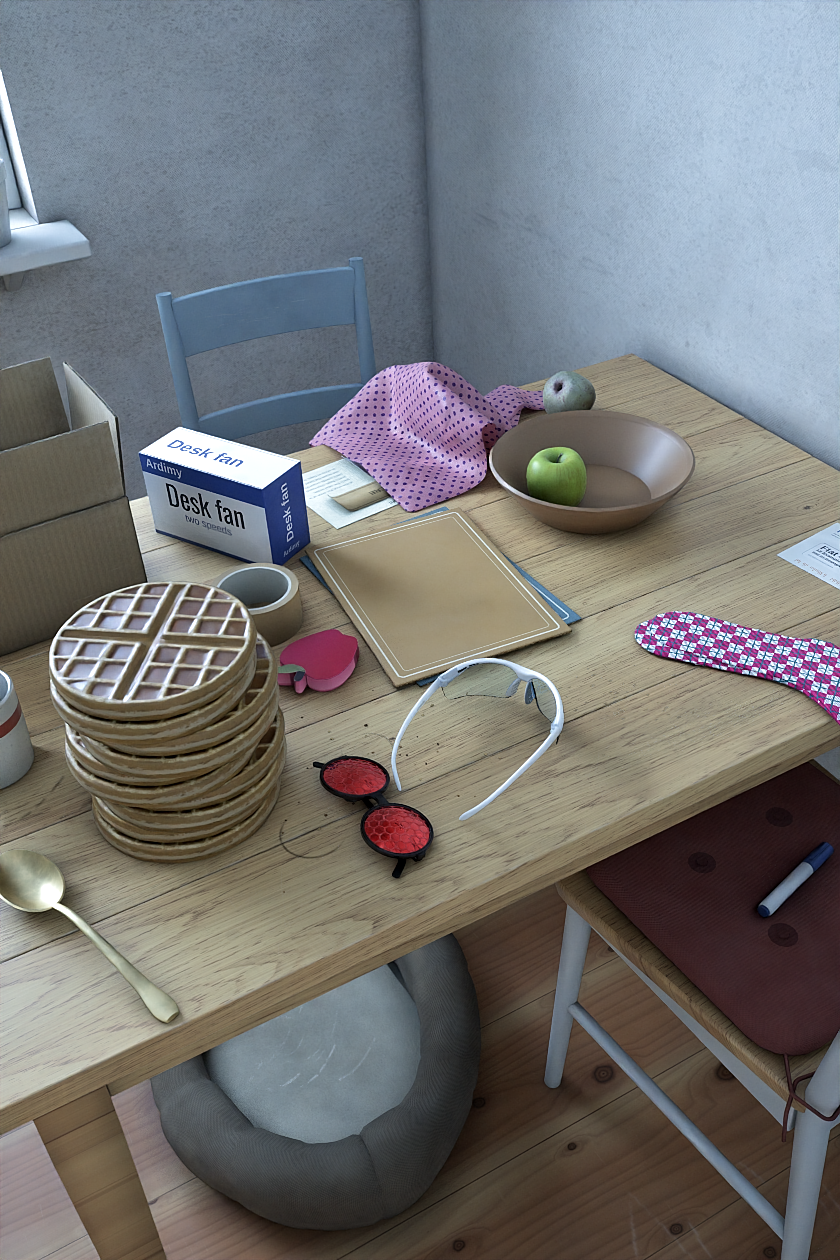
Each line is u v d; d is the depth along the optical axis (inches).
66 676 38.08
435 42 82.54
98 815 42.06
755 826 54.51
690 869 52.64
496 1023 68.59
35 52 72.72
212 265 85.37
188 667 38.11
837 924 49.91
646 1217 59.34
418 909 38.94
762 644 48.75
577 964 57.64
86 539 50.17
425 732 45.84
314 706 47.37
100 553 50.88
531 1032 68.01
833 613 50.71
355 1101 62.97
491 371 91.02
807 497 58.31
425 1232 59.24
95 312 82.99
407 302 94.97
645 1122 63.35
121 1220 42.26
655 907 51.15
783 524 56.47
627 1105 64.17
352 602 52.36
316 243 88.43
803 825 54.43
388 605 52.06
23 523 48.23
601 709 46.44
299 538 56.16
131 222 80.94
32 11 71.49
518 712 46.52
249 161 82.72
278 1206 56.37
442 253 91.76
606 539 56.13
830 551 54.34
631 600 52.16
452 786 43.42
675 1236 58.54
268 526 53.68
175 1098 60.99
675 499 58.73
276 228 86.27
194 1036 36.46
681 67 61.88
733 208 61.88
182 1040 36.28
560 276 78.30
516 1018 68.79
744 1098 64.19
